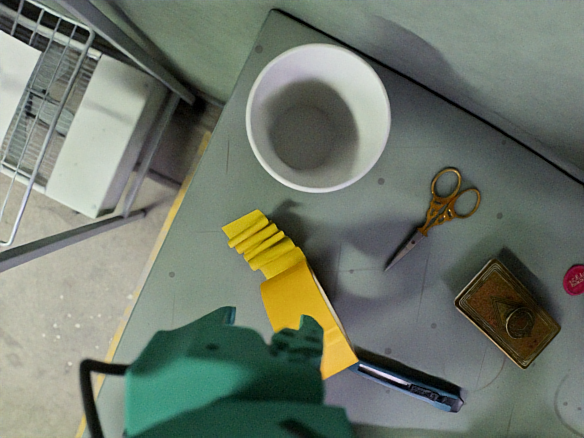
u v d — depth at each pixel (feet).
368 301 1.093
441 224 1.073
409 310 1.102
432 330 1.114
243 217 1.043
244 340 0.426
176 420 0.319
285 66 0.695
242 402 0.378
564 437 1.189
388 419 1.147
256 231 0.986
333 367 0.841
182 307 1.071
